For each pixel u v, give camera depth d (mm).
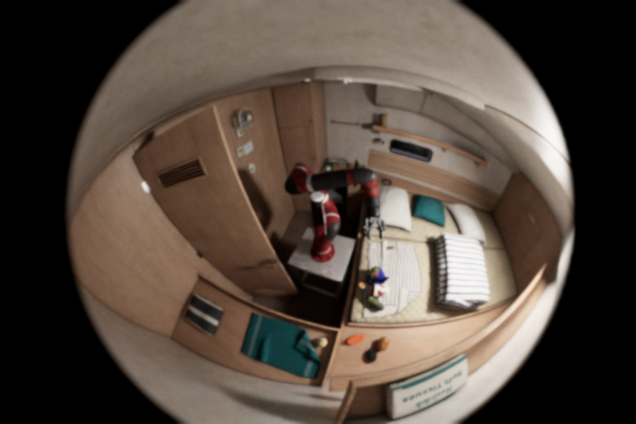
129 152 324
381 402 165
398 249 1195
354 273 1166
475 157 1081
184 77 111
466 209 1265
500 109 196
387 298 930
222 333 634
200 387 155
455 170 1437
